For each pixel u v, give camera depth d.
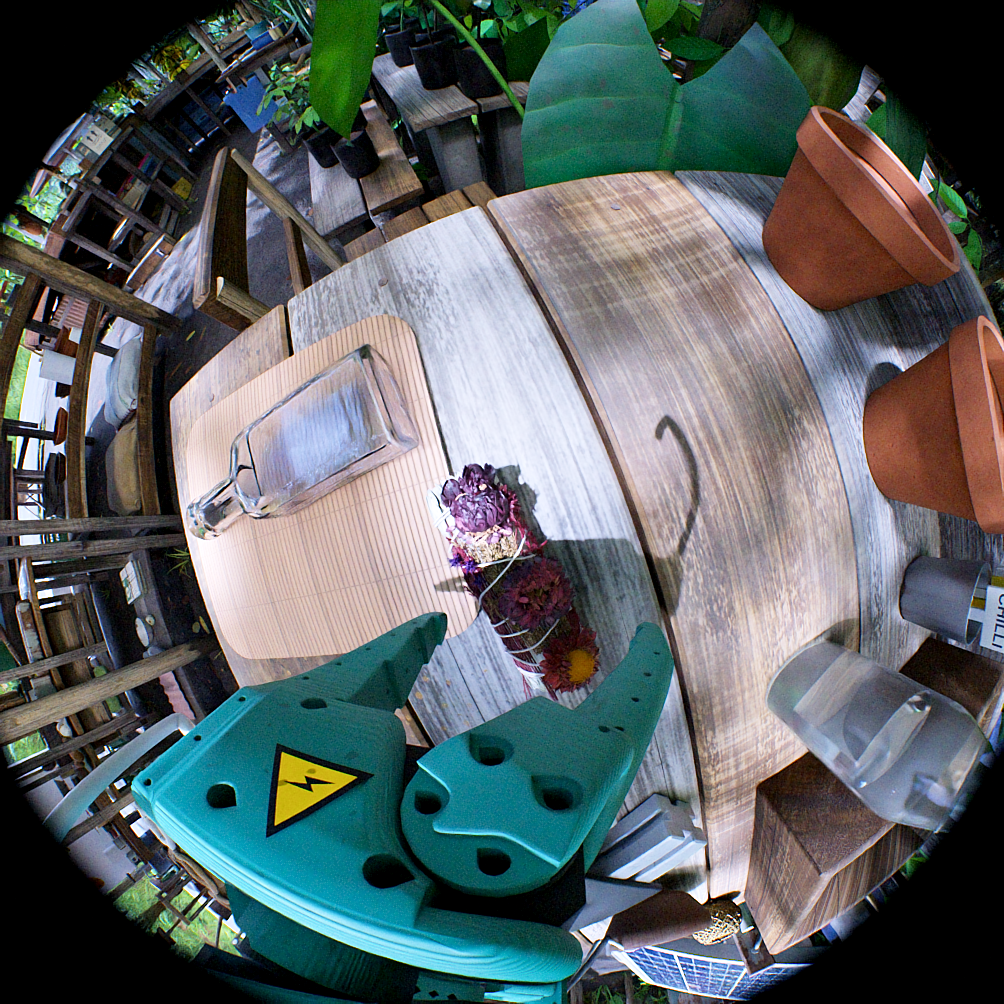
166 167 0.981
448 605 0.153
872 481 0.131
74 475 0.556
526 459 0.156
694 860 0.133
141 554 0.853
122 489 0.832
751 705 0.138
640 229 0.151
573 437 0.154
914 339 0.103
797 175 0.076
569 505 0.153
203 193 1.240
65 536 0.972
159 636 0.840
